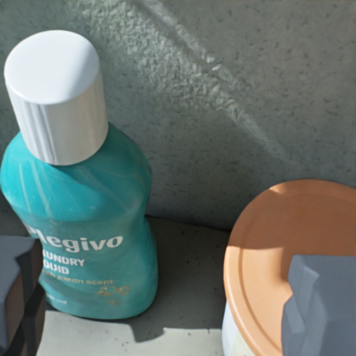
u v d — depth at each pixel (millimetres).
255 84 322
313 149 360
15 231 438
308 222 314
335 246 304
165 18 296
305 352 68
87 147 242
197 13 288
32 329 71
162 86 341
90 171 255
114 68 337
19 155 262
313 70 304
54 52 228
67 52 228
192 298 412
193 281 420
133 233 308
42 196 264
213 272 426
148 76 336
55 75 219
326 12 271
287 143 361
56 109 213
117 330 394
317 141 353
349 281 66
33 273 69
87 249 302
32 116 219
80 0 298
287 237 307
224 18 287
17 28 326
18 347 65
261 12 279
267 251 301
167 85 339
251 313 278
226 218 458
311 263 69
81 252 306
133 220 289
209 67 319
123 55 326
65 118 220
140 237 327
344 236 309
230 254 297
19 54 226
